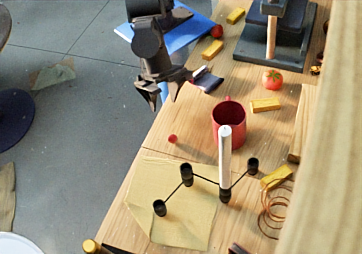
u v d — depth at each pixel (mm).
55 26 2753
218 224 815
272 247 767
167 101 1036
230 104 899
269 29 967
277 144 916
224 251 776
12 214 1829
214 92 1036
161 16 778
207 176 887
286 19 1002
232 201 843
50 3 2970
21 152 2076
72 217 1802
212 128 967
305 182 168
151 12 773
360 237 148
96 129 2109
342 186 164
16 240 1021
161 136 971
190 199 857
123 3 2803
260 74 1056
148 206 856
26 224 1799
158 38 729
